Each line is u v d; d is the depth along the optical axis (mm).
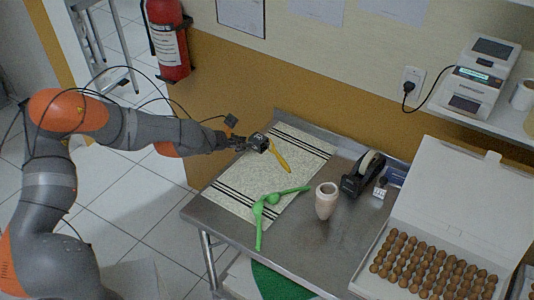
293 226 1514
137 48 3800
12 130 3104
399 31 1358
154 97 3368
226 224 1516
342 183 1589
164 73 1901
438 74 1382
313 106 1761
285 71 1718
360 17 1397
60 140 1242
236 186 1624
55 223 1204
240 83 1903
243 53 1775
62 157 1179
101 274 1551
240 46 1759
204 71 1978
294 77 1713
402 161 1656
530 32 1164
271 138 1794
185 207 1561
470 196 1330
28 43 2481
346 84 1601
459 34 1266
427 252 1436
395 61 1433
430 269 1387
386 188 1564
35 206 1123
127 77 3528
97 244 2502
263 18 1601
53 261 1086
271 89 1825
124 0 4345
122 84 3299
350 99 1637
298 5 1486
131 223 2600
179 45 1808
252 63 1785
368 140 1723
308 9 1475
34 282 1081
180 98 2215
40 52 2475
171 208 2677
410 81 1442
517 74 1253
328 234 1495
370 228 1515
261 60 1748
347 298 1344
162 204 2696
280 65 1711
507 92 1230
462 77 1093
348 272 1402
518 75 1253
